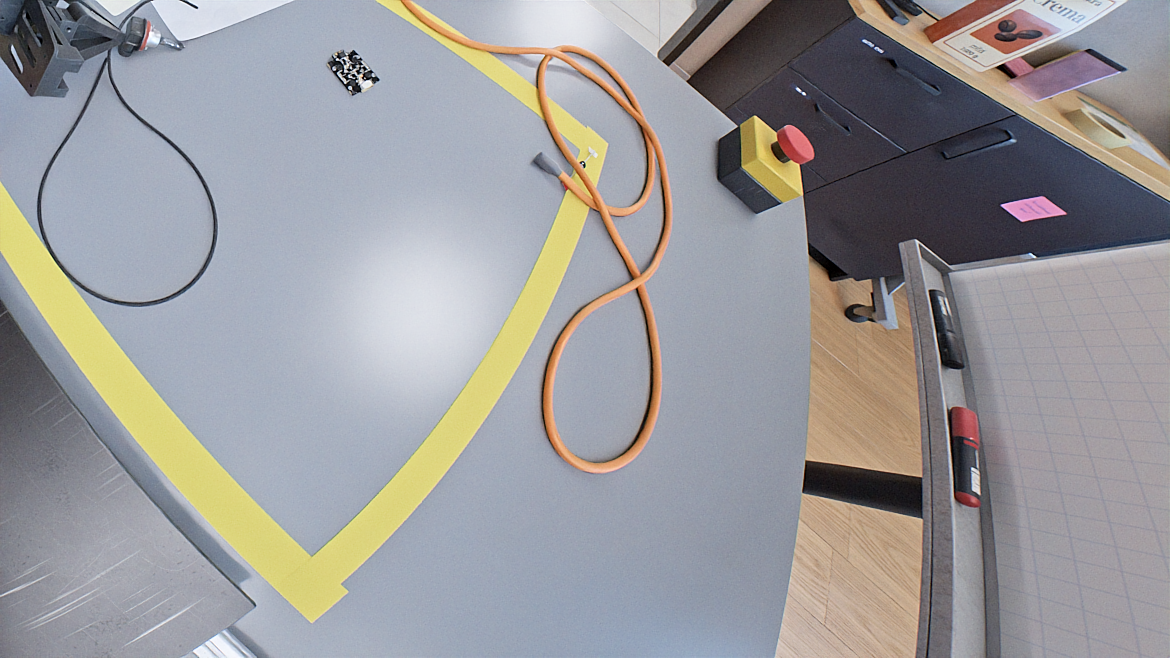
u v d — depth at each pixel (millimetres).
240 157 340
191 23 434
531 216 247
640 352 144
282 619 123
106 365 258
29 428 217
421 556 126
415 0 405
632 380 135
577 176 250
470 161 291
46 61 276
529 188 261
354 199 298
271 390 229
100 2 473
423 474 163
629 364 144
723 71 669
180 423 226
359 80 356
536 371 176
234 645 111
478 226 258
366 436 193
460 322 220
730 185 167
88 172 354
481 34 363
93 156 363
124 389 246
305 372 231
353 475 178
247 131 353
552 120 281
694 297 142
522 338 195
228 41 414
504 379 183
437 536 131
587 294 192
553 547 94
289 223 299
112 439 225
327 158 324
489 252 243
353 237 281
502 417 167
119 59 422
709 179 185
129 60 420
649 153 227
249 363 243
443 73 347
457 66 347
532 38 345
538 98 305
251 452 205
